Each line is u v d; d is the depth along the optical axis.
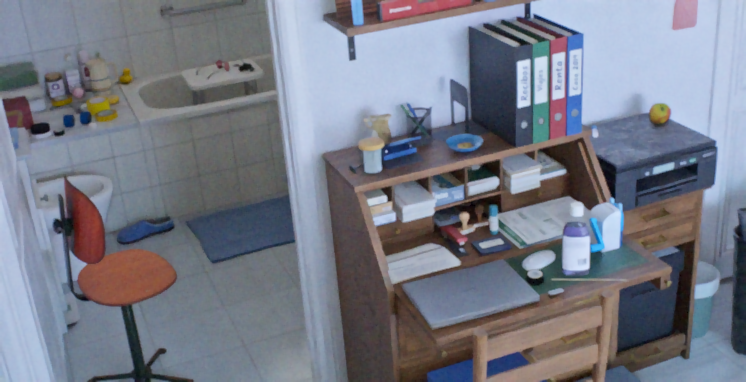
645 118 3.282
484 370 2.258
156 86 5.233
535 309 2.539
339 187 2.867
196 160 4.848
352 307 3.041
